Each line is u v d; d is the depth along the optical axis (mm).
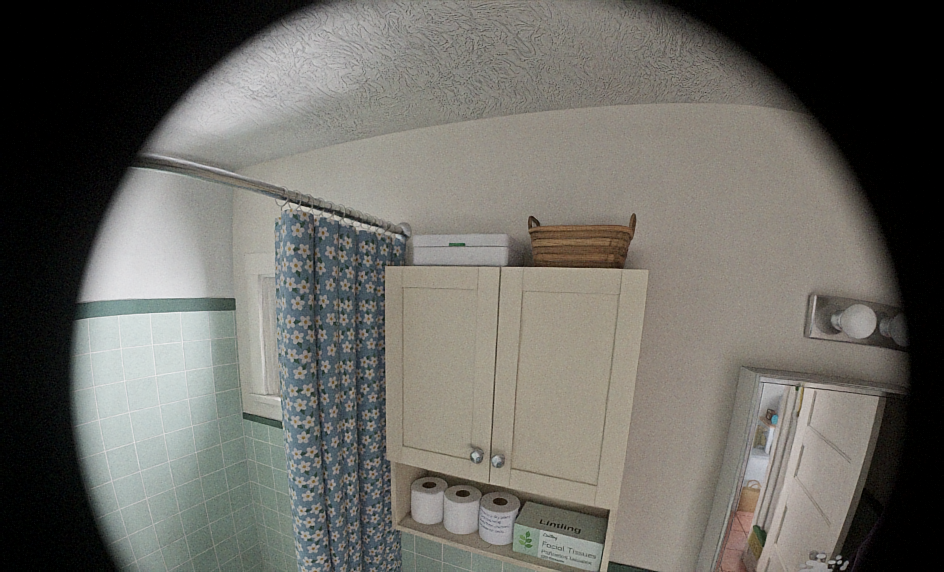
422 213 1032
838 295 711
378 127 982
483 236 805
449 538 987
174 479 1214
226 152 1099
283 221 660
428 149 992
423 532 1007
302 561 813
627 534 981
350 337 828
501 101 830
